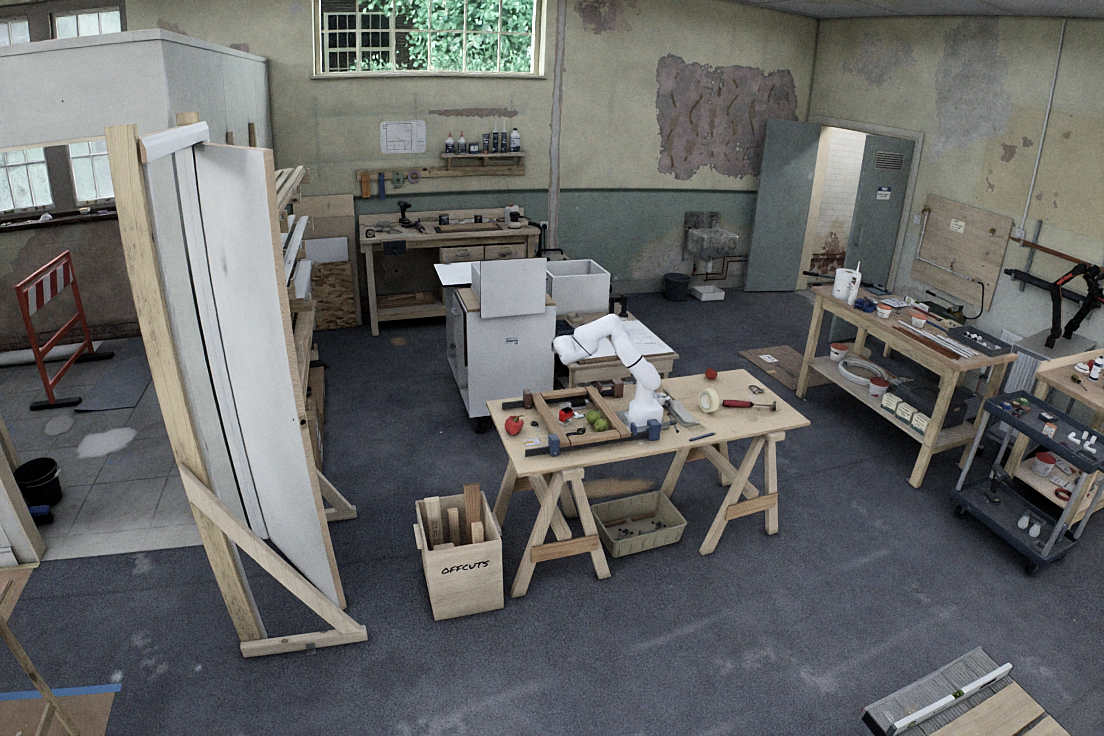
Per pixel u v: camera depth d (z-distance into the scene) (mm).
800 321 6312
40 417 3719
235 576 2130
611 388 3027
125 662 2118
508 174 5766
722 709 2221
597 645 2512
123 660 2124
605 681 2340
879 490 3609
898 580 2882
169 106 2062
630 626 2618
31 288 3610
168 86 2039
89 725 1822
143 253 1580
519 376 3913
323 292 5388
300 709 2080
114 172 1460
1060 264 4039
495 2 9409
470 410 3893
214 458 2676
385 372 4757
